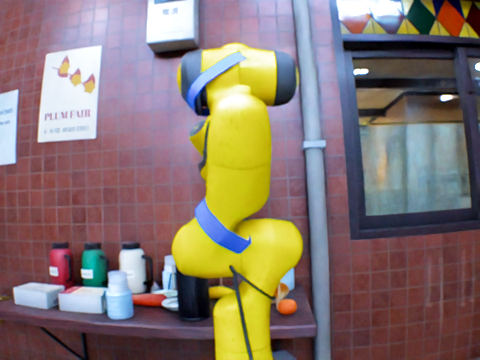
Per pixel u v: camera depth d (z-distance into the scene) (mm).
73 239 1366
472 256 1235
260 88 587
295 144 1328
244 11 1390
